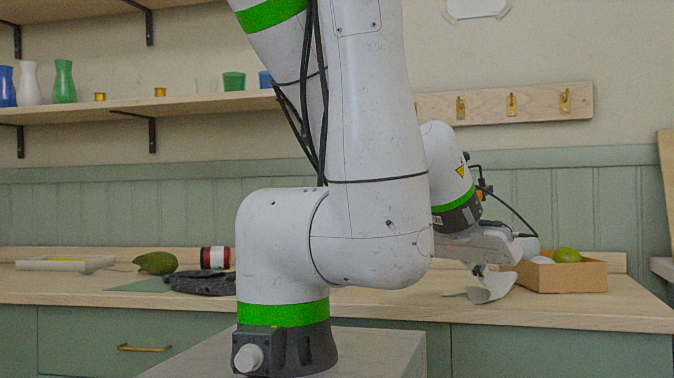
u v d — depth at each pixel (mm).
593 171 1387
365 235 649
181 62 1717
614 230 1374
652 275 1352
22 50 1887
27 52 1882
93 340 1257
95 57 1806
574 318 957
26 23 1864
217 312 1169
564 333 977
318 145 902
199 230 1701
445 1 1489
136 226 1764
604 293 1120
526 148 1432
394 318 1046
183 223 1716
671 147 1311
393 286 672
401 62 660
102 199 1799
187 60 1711
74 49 1828
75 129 1830
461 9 1474
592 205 1388
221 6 1677
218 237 1683
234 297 1157
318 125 877
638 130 1360
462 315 1010
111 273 1547
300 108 870
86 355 1262
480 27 1464
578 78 1397
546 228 1418
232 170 1660
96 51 1805
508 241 992
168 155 1733
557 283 1124
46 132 1862
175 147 1725
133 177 1758
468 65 1473
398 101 648
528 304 1030
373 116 638
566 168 1404
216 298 1154
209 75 1690
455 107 1463
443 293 1149
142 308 1203
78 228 1826
